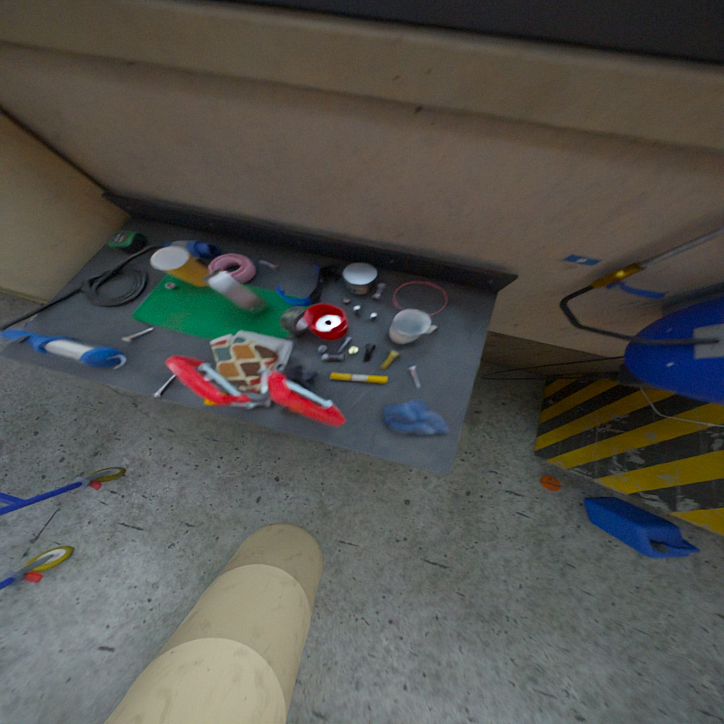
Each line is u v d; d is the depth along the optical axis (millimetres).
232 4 207
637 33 173
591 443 977
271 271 547
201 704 500
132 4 214
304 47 215
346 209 435
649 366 423
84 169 506
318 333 441
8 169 418
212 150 377
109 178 517
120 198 526
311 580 930
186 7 208
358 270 479
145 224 590
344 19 199
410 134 284
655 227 325
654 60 181
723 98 185
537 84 202
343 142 313
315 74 232
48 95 350
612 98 199
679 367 380
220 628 651
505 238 411
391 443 429
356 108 271
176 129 355
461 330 501
